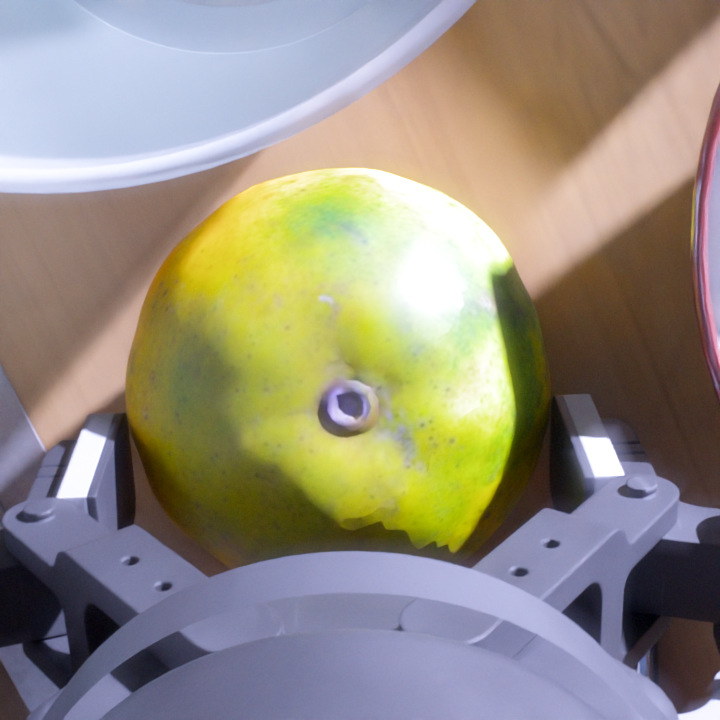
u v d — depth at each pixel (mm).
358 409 231
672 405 295
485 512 249
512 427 243
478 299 238
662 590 218
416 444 233
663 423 296
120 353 296
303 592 144
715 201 261
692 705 312
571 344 293
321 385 231
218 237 244
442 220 243
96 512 226
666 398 295
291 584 146
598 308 291
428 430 233
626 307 291
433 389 232
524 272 289
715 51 278
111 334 295
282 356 231
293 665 134
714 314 258
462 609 175
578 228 287
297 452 231
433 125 283
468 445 237
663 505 214
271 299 232
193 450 238
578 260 288
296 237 236
